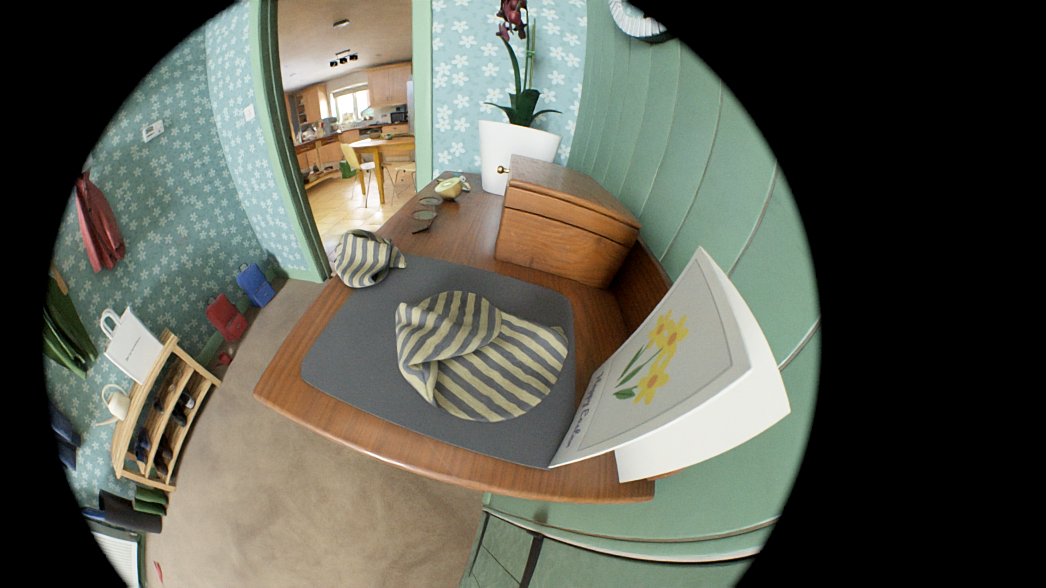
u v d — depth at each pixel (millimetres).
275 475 766
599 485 125
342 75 2580
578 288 256
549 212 208
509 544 375
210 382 928
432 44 315
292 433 892
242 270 1254
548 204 201
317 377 182
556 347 186
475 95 463
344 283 257
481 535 587
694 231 111
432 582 547
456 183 372
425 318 188
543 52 252
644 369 89
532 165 268
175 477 612
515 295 240
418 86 463
